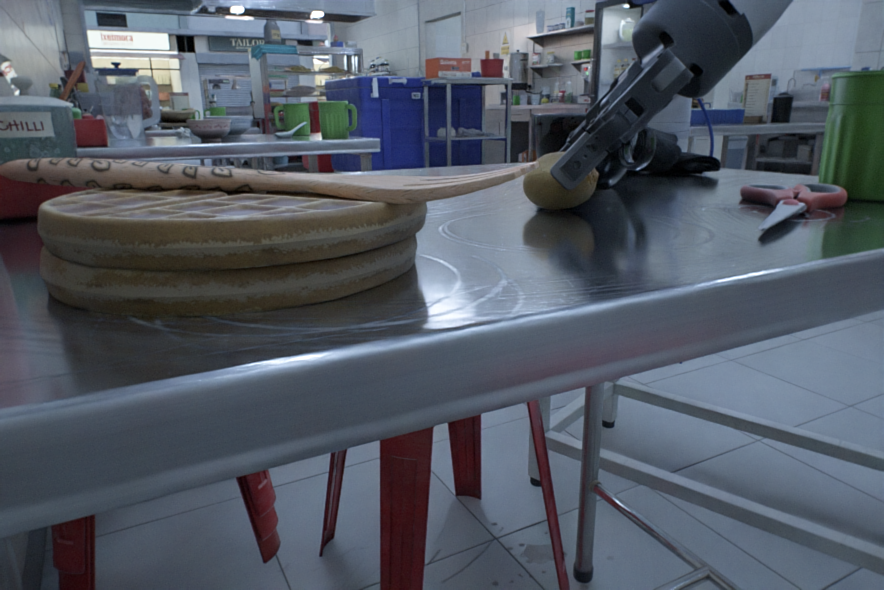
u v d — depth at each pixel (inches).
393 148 204.24
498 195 22.53
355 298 10.38
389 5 411.16
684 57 17.16
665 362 10.99
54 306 10.08
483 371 9.18
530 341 9.45
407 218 10.95
